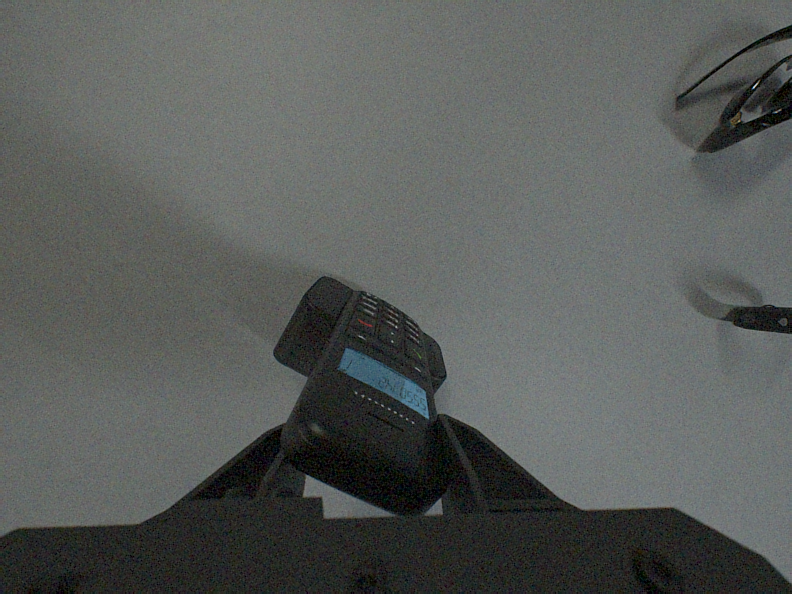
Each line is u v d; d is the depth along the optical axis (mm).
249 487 94
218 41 195
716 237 272
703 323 276
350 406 92
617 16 240
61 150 185
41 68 180
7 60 177
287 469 85
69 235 188
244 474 91
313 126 208
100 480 201
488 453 97
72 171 186
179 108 194
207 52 194
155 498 208
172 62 191
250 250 207
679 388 277
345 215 216
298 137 207
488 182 232
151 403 203
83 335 193
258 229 207
